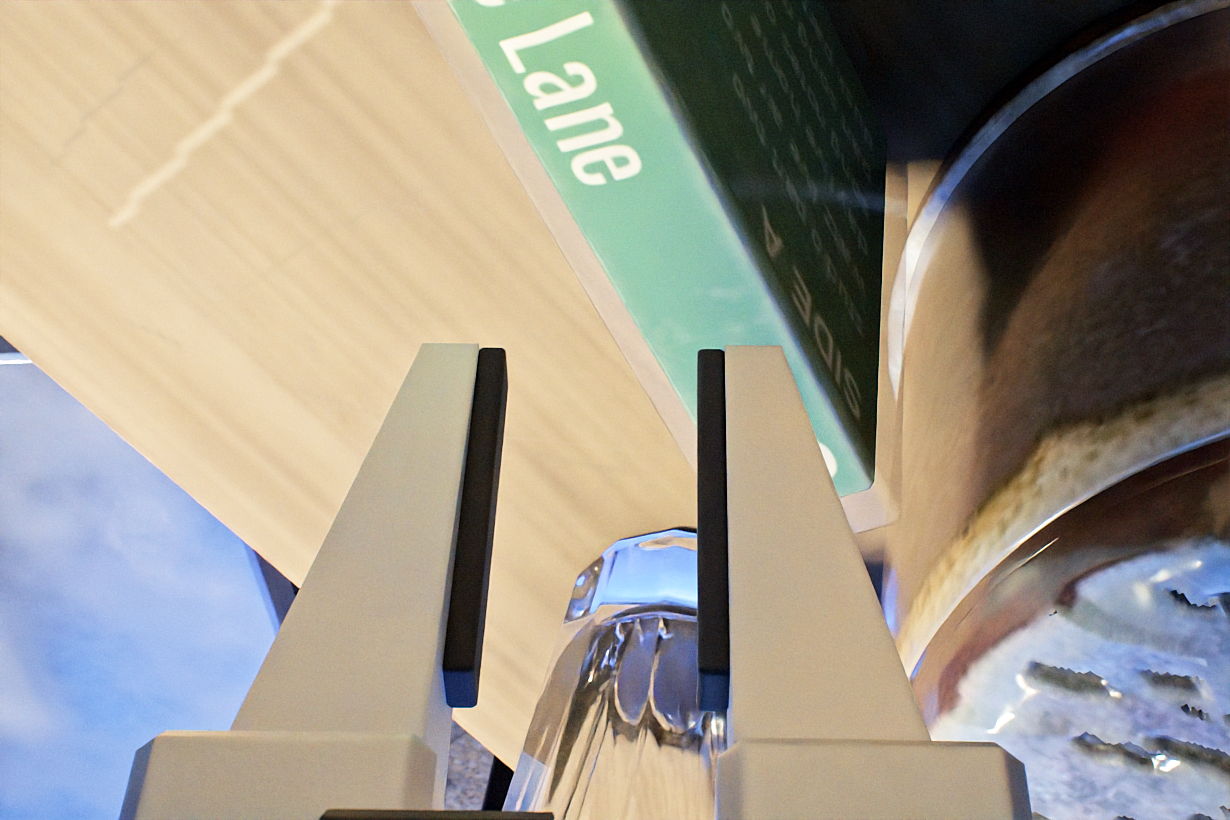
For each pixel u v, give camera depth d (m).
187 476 0.297
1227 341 0.174
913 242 0.244
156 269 0.273
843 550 0.127
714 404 0.140
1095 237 0.198
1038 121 0.226
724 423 0.139
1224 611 0.162
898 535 0.205
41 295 0.278
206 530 0.487
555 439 0.283
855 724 0.116
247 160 0.259
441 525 0.130
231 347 0.280
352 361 0.279
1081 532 0.170
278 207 0.264
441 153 0.255
